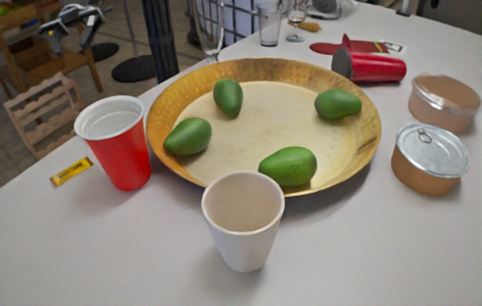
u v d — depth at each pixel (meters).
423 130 0.454
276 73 0.654
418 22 1.035
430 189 0.398
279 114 0.567
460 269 0.315
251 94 0.624
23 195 0.428
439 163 0.397
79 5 0.533
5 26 1.475
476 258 0.323
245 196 0.335
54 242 0.365
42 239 0.368
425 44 0.857
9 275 0.322
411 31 0.946
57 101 1.837
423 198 0.404
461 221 0.368
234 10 2.127
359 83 0.655
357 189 0.424
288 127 0.537
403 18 1.063
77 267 0.339
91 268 0.339
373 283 0.316
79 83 2.431
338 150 0.487
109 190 0.436
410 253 0.341
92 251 0.357
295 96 0.614
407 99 0.605
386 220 0.381
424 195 0.408
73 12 0.532
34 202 0.417
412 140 0.437
